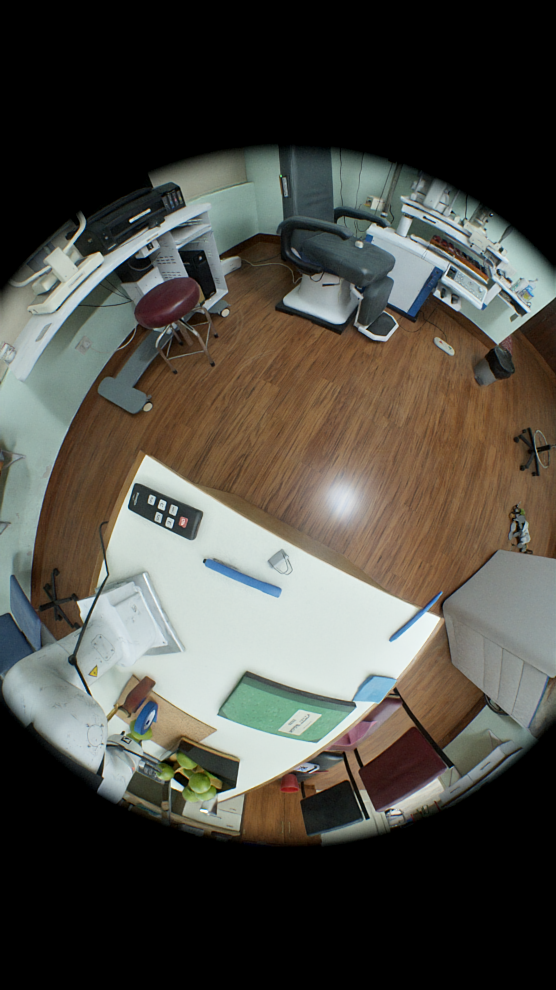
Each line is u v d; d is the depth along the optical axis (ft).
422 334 3.805
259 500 3.534
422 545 3.496
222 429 3.605
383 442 3.606
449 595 3.429
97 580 1.037
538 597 1.615
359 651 1.023
